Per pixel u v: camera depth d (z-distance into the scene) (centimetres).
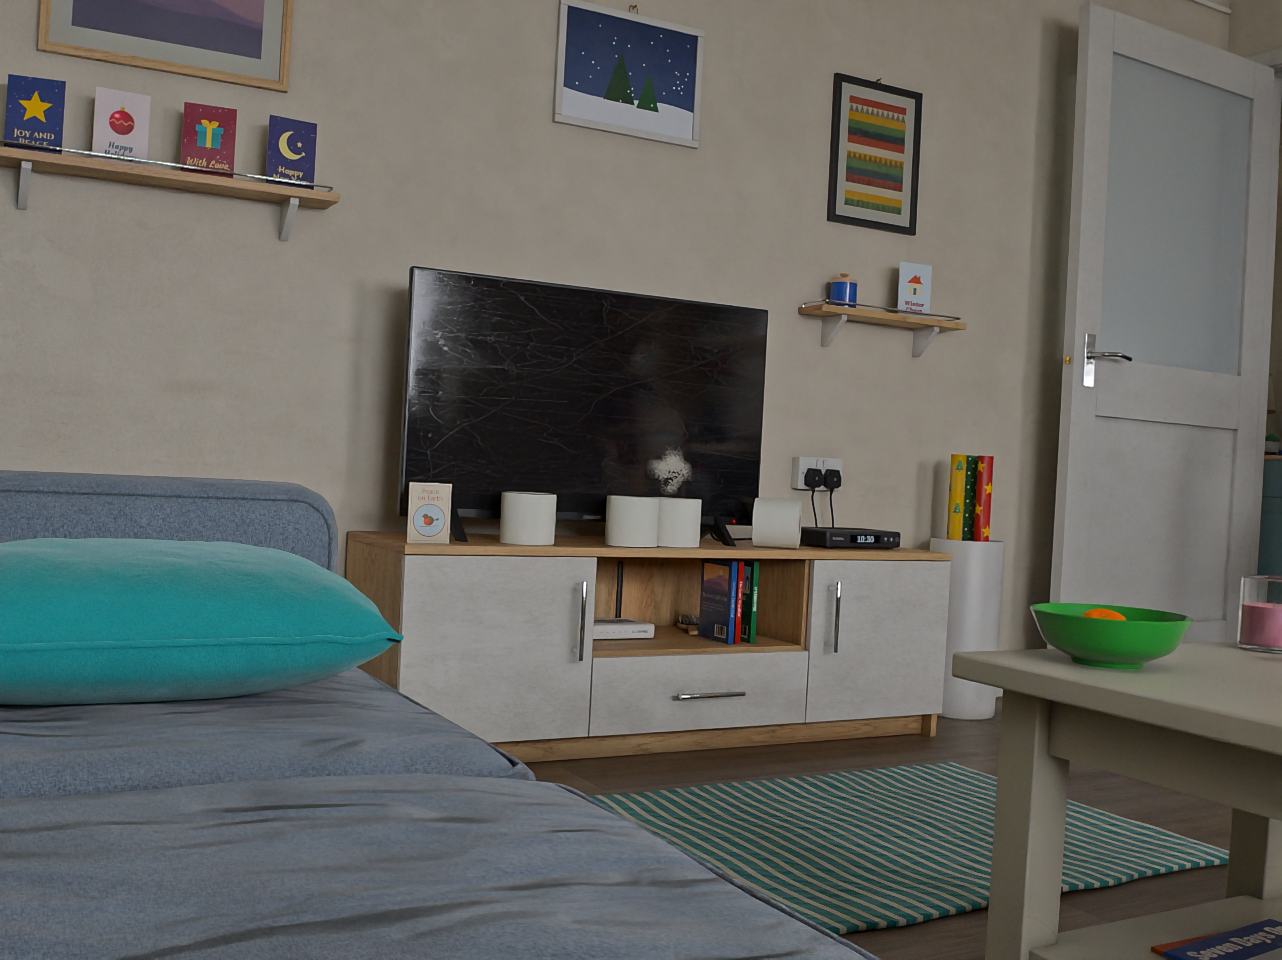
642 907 60.3
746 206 333.7
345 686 113.5
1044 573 391.2
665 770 270.1
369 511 288.4
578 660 264.5
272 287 275.9
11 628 86.2
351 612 94.4
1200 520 398.7
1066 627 133.7
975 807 248.8
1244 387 405.5
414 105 289.5
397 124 287.8
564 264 309.2
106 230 259.1
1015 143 378.6
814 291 345.2
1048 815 137.3
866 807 244.6
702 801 242.2
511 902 57.6
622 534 277.3
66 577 89.9
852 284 340.3
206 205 268.5
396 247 288.9
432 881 60.4
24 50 250.1
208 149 260.4
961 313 370.8
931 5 361.1
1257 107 403.9
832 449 350.2
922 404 365.0
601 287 314.3
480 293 275.5
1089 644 132.6
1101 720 130.6
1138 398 378.8
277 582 95.0
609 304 290.6
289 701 101.1
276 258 276.1
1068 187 389.9
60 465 256.8
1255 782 114.8
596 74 310.3
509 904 57.2
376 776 78.1
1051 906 138.2
